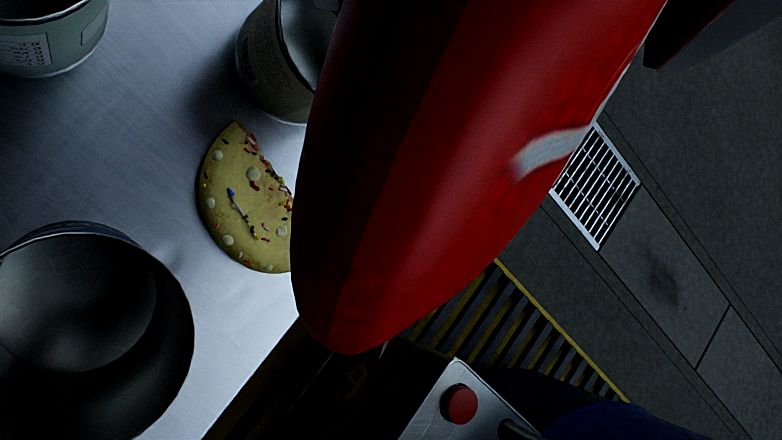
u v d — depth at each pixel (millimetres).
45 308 287
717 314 1903
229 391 331
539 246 1551
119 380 267
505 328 1391
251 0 333
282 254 329
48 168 288
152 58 309
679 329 1818
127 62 304
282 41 259
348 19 55
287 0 340
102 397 253
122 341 304
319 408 1073
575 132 61
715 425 1909
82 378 283
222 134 320
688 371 1842
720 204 1898
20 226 284
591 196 1647
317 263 50
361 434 933
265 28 277
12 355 280
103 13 251
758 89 1980
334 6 83
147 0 308
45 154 288
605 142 1655
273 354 1209
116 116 302
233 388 332
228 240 316
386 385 979
